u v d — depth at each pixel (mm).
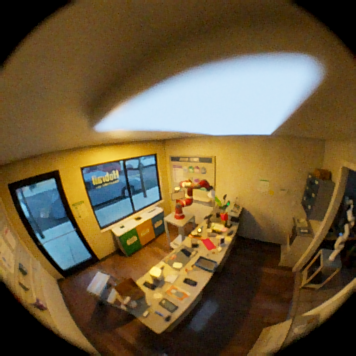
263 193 1974
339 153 708
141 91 156
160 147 3017
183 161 2852
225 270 1680
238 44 66
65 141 709
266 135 1726
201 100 215
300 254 1157
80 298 786
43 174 1093
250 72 98
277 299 758
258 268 1532
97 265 1681
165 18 51
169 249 2359
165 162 3220
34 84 63
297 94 117
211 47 82
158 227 2752
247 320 598
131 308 557
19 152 408
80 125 418
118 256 2050
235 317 716
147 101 200
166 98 196
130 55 109
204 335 495
